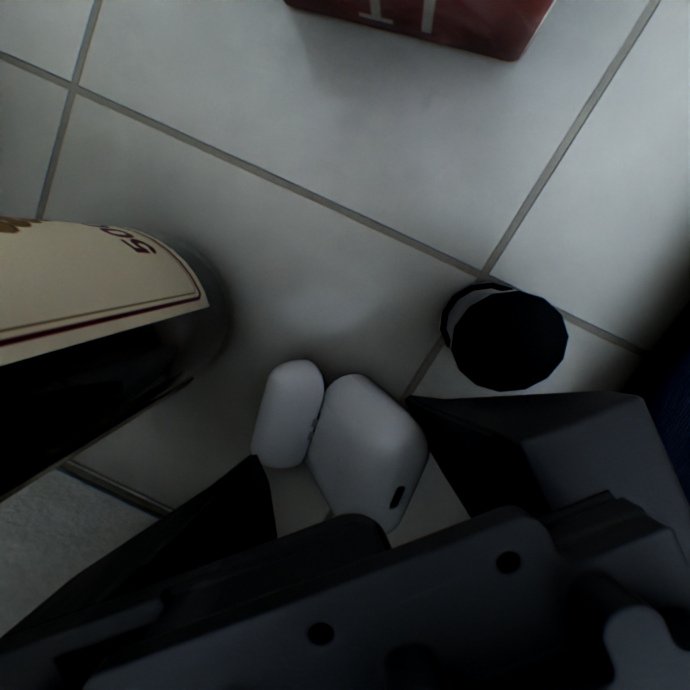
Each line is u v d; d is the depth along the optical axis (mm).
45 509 148
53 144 132
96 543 144
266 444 131
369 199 125
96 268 80
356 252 130
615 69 108
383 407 114
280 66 118
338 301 135
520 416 68
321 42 115
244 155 126
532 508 63
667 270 120
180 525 78
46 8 121
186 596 50
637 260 121
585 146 114
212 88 122
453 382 138
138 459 164
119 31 120
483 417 76
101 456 166
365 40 113
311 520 161
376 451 104
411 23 102
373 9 101
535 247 123
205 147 127
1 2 122
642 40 105
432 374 138
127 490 172
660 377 110
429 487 151
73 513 151
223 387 150
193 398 152
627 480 57
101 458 166
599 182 116
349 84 117
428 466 148
